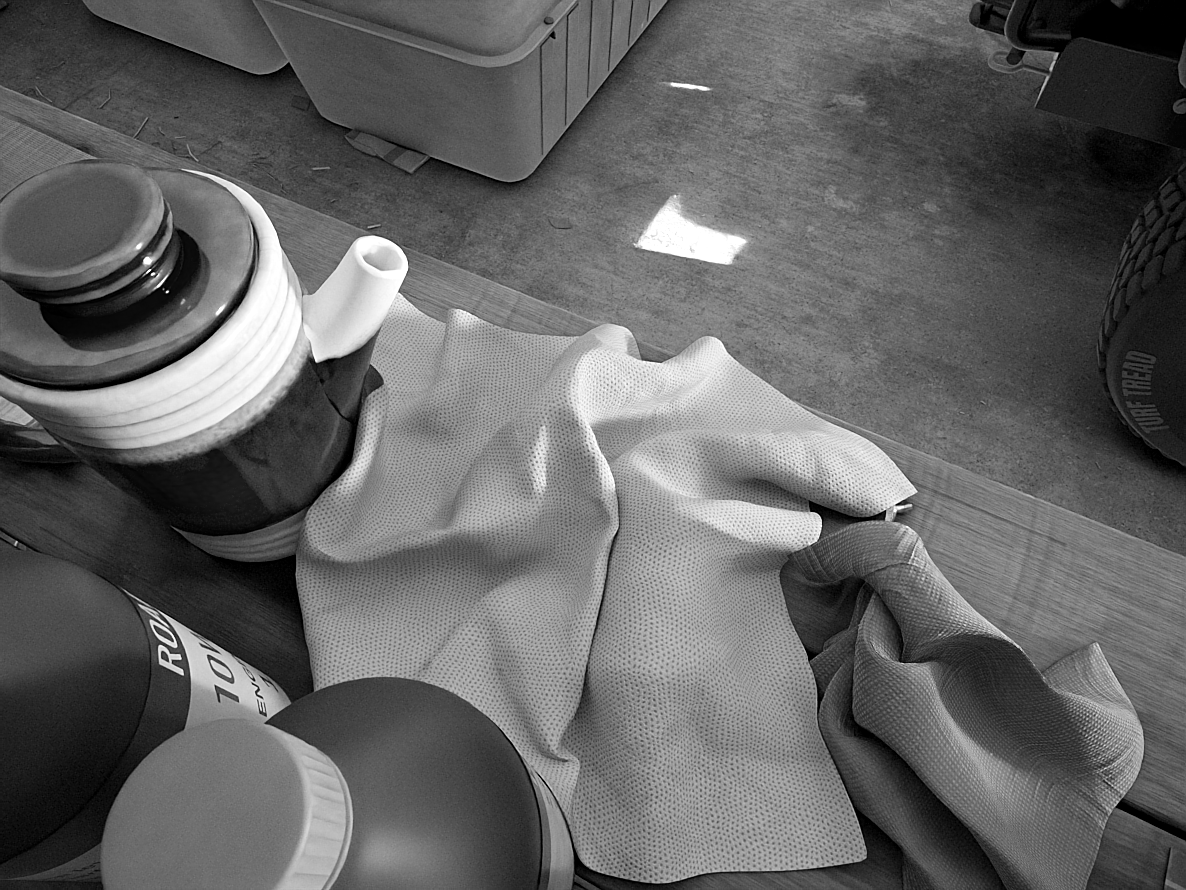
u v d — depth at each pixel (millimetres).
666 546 342
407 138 1726
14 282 256
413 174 1746
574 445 364
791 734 346
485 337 443
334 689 201
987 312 1517
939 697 321
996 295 1536
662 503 354
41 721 197
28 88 1931
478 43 1385
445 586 385
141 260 267
